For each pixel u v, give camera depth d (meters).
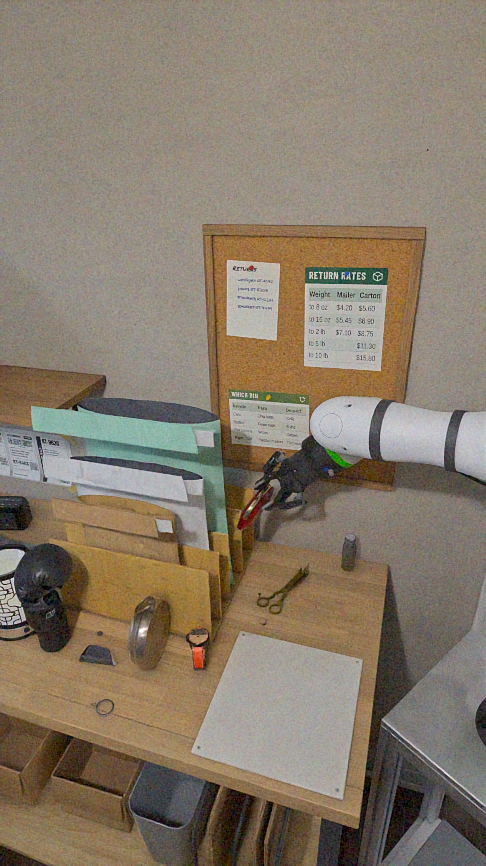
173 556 1.118
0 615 1.152
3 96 1.171
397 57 0.925
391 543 1.368
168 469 1.127
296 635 1.179
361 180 1.028
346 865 1.544
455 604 1.389
